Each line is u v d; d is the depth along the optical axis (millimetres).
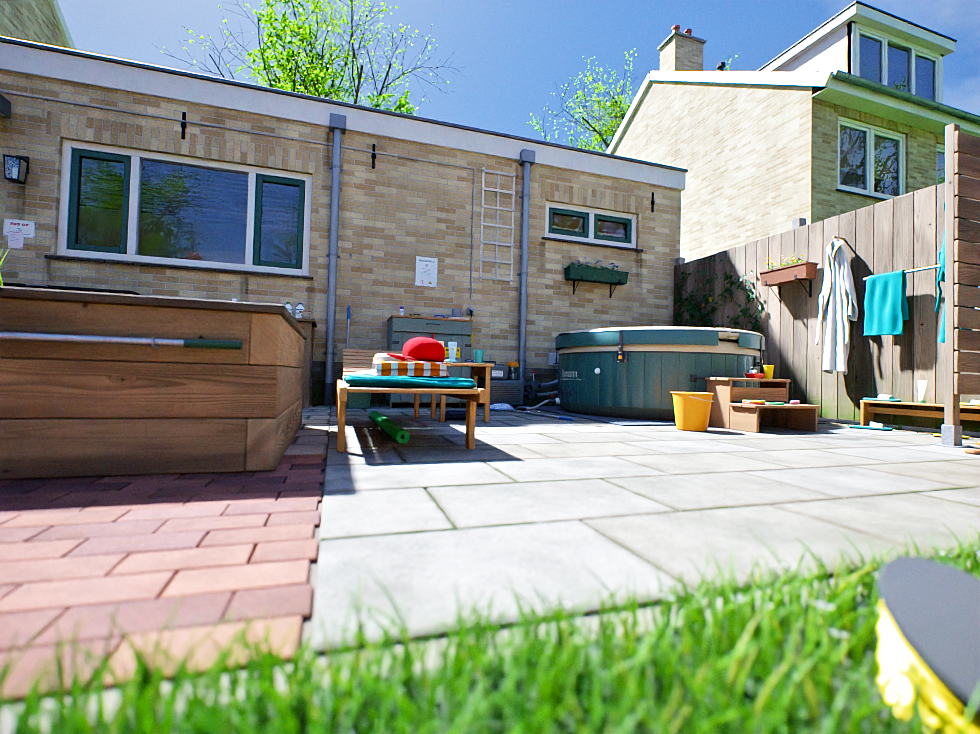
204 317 1532
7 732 434
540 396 5350
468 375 4844
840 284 4051
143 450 1475
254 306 1565
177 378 1506
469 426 2171
